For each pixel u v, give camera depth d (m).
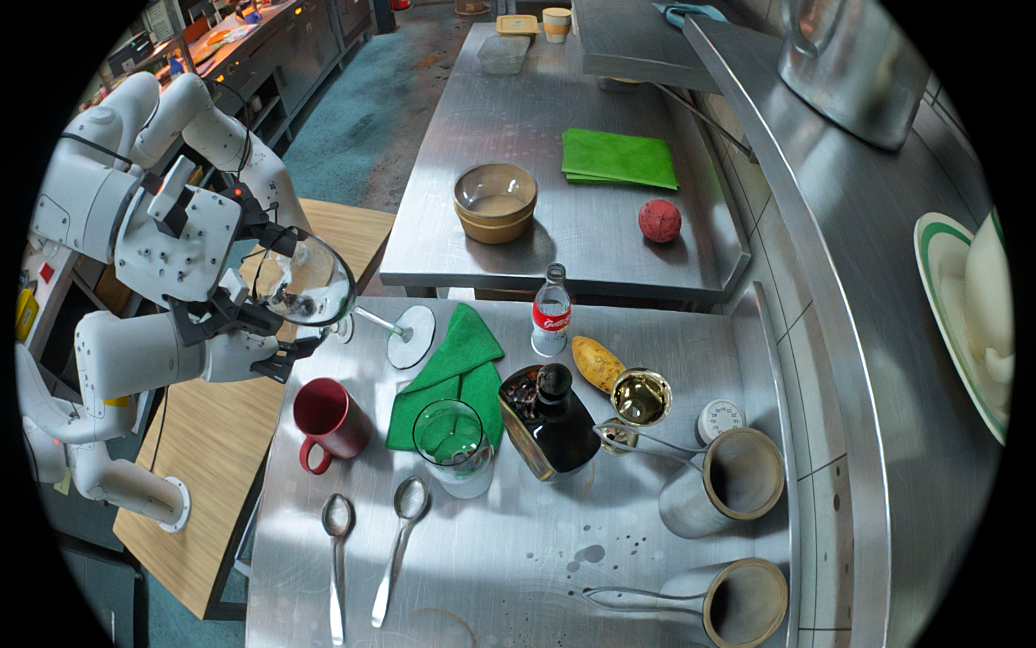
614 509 0.561
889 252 0.152
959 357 0.107
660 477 0.579
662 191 0.849
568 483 0.580
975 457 0.101
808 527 0.433
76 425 0.299
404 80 2.741
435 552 0.536
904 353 0.127
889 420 0.114
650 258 0.762
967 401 0.114
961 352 0.110
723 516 0.398
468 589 0.512
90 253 0.227
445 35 3.170
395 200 2.091
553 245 0.776
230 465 0.764
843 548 0.350
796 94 0.221
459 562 0.530
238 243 2.010
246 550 1.294
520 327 0.697
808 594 0.391
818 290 0.159
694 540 0.533
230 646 1.095
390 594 0.506
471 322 0.679
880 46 0.140
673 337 0.685
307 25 2.178
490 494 0.575
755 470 0.449
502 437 0.613
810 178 0.174
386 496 0.572
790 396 0.531
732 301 0.753
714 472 0.504
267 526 0.543
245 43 1.543
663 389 0.497
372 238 1.038
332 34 2.547
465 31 3.201
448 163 0.894
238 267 1.928
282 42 1.955
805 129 0.198
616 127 0.961
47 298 0.763
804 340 0.502
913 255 0.153
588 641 0.474
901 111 0.166
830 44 0.169
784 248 0.556
